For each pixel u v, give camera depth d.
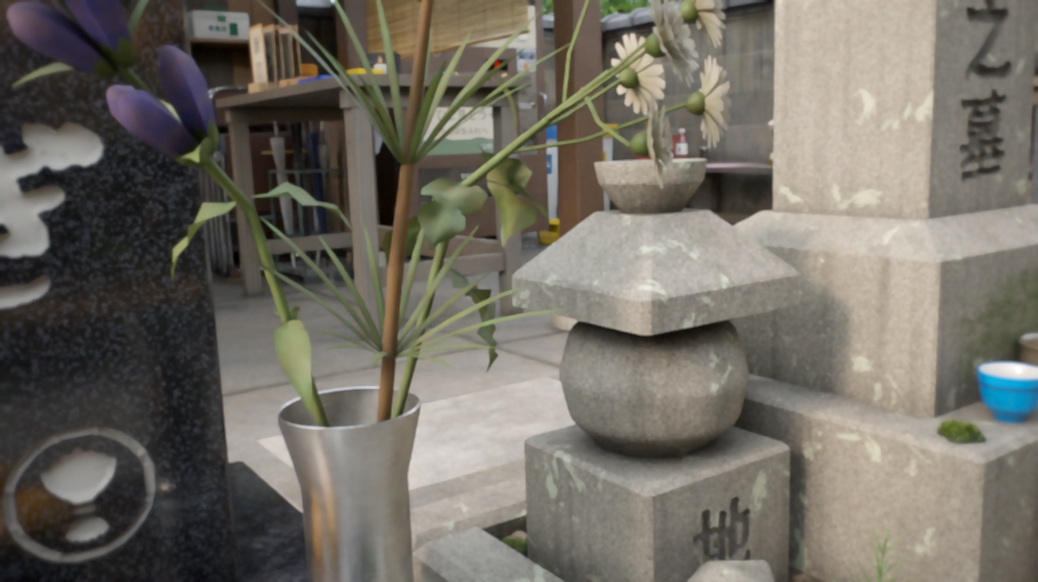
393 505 0.420
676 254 0.813
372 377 2.297
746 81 5.007
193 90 0.319
